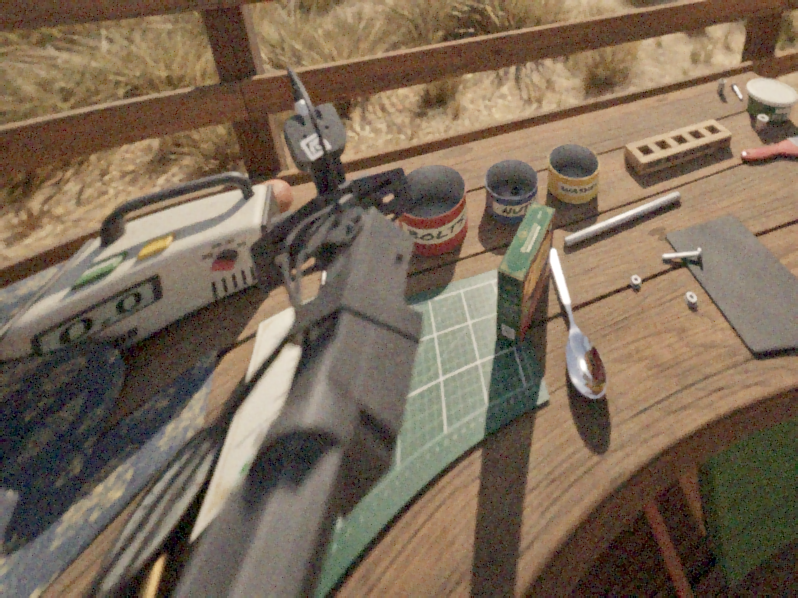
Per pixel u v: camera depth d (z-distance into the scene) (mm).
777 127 1015
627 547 925
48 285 621
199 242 624
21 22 1123
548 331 608
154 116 1274
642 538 932
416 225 702
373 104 2663
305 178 1507
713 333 610
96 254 635
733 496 668
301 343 273
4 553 556
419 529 489
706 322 621
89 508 556
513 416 530
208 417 573
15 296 744
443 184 820
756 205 805
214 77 2759
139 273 606
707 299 648
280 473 226
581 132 1020
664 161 895
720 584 925
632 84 2809
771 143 964
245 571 215
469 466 508
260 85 1351
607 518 502
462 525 488
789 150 920
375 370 257
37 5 1118
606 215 795
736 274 678
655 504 909
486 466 508
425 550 483
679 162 913
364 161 1565
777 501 700
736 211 793
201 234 633
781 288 665
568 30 1686
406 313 291
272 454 229
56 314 592
